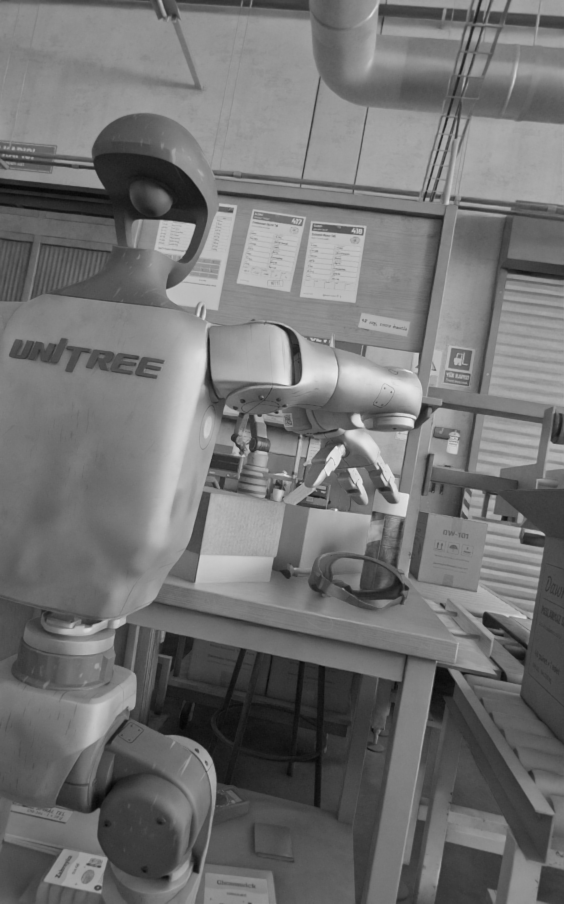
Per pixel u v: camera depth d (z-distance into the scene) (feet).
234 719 7.300
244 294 4.811
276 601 2.533
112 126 1.638
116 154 1.637
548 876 5.112
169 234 4.922
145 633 5.241
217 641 2.550
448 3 13.477
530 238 12.160
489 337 12.642
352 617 2.476
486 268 13.011
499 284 12.681
